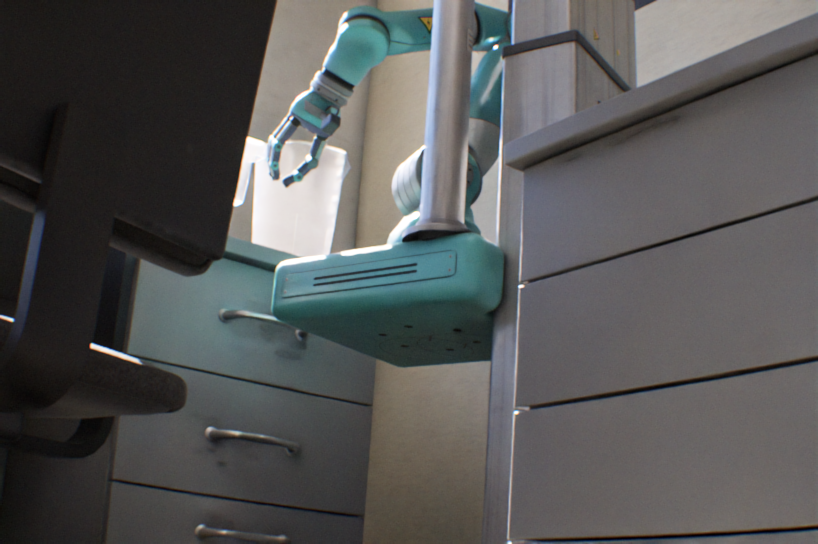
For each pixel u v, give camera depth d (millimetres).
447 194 1212
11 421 909
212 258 991
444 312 1212
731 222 725
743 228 713
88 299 821
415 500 2126
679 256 756
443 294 1165
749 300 694
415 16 1487
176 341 1420
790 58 708
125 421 1349
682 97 783
